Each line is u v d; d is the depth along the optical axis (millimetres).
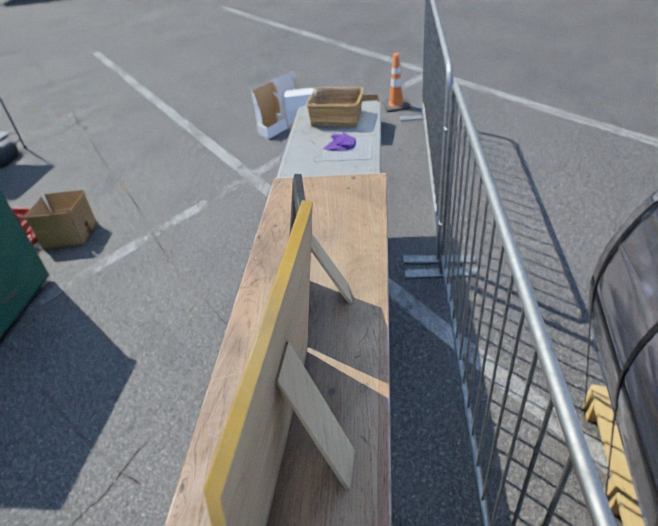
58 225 3371
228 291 2918
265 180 3872
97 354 2652
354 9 7583
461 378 2092
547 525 1016
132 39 7826
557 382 926
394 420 2139
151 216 3668
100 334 2768
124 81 6231
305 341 623
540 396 2141
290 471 536
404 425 2115
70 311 2950
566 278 2666
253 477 383
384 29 6588
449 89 2278
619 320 1454
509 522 1771
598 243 2849
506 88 4660
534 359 1069
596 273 1672
